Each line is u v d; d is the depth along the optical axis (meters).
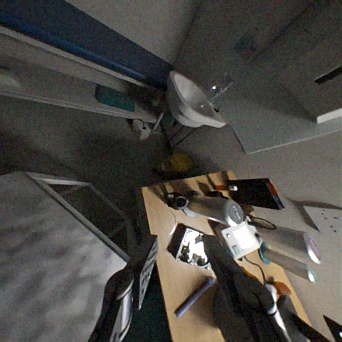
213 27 0.599
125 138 1.112
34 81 0.718
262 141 0.465
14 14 0.366
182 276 0.250
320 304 0.380
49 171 0.705
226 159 0.638
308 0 0.303
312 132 0.343
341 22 0.278
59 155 0.769
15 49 0.716
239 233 0.325
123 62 0.577
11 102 0.760
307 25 0.324
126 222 0.665
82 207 0.711
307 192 0.372
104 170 0.877
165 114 1.304
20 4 0.396
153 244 0.062
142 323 0.342
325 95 0.258
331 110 0.254
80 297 0.204
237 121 0.548
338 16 0.280
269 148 0.449
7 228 0.197
